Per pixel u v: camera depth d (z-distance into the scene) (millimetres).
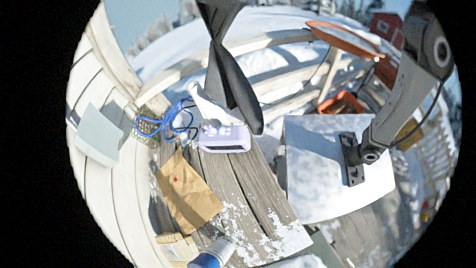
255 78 957
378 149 163
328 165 286
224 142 236
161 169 256
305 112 1256
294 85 1098
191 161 282
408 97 65
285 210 205
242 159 286
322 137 340
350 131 340
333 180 258
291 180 275
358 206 190
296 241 150
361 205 188
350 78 1235
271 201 221
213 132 222
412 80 50
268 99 1059
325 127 359
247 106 284
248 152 297
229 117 365
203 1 92
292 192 255
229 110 381
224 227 184
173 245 80
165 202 194
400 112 87
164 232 115
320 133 348
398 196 452
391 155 809
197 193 227
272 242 154
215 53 193
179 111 391
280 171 752
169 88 1270
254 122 333
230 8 107
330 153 306
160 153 296
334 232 520
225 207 212
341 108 1168
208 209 204
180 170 254
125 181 121
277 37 421
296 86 1111
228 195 231
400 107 85
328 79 923
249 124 341
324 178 266
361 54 266
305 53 1083
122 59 175
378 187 202
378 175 227
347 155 279
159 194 205
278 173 758
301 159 307
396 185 557
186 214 185
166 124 356
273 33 462
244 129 257
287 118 389
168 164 269
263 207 213
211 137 241
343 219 581
